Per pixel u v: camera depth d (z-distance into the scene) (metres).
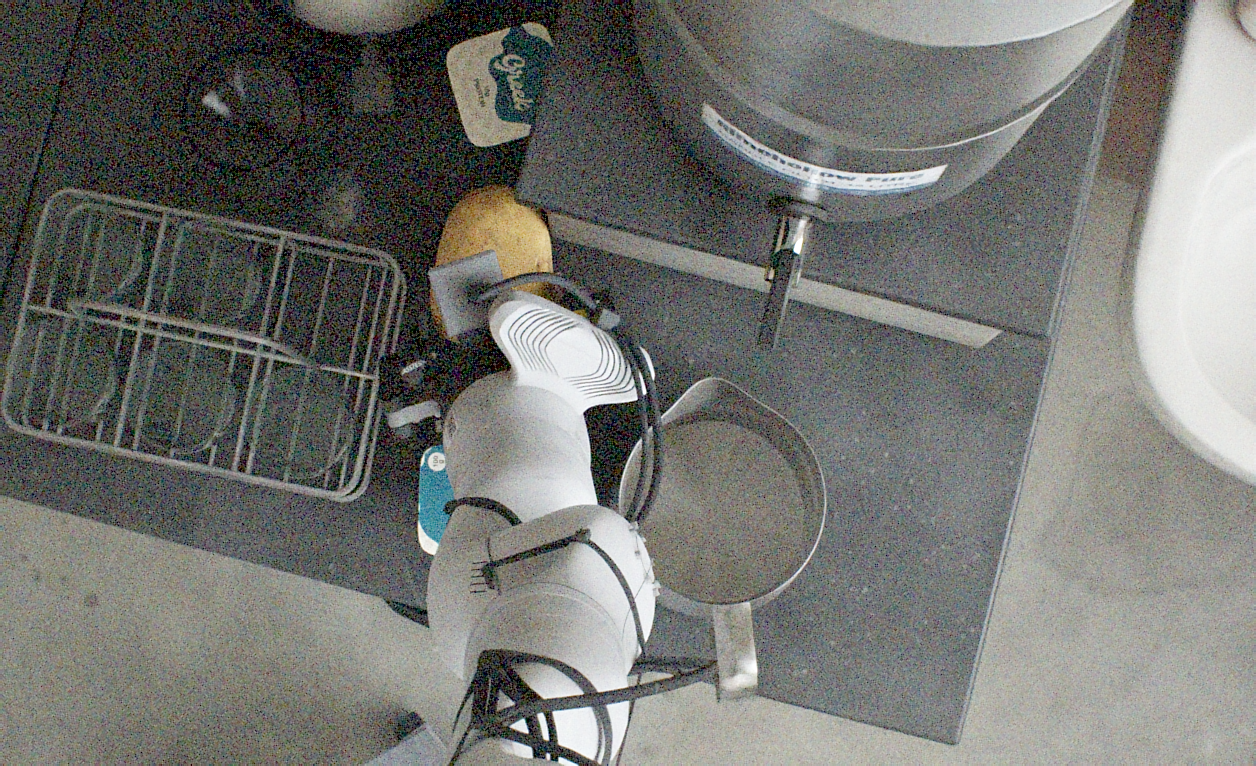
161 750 2.326
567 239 1.549
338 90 1.567
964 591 1.542
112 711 2.329
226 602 2.338
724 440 1.548
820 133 1.116
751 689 1.380
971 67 0.971
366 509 1.546
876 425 1.551
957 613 1.541
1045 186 1.361
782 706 2.331
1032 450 2.351
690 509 1.544
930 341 1.555
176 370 1.552
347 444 1.546
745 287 1.557
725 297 1.557
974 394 1.552
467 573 1.194
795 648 1.539
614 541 1.187
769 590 1.370
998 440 1.550
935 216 1.359
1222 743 2.329
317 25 1.528
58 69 1.568
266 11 1.551
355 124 1.565
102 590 2.339
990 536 1.545
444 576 1.200
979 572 1.543
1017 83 1.030
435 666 2.334
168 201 1.561
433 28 1.552
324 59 1.559
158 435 1.549
